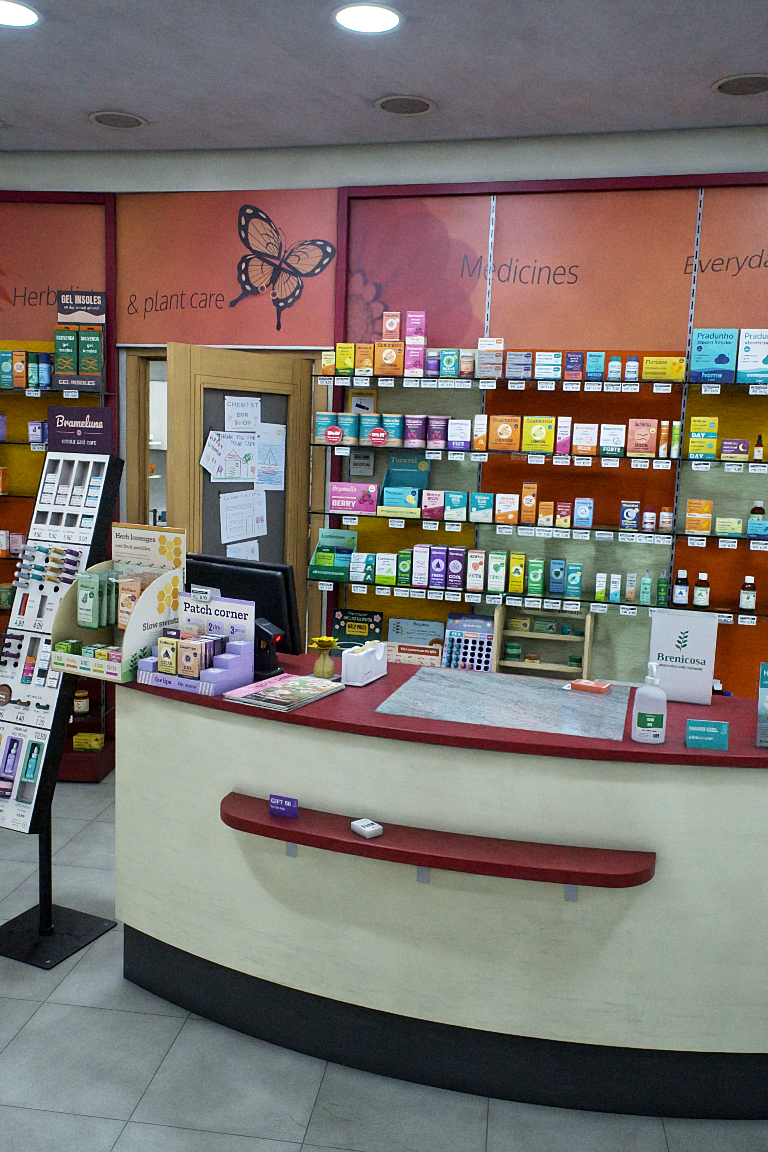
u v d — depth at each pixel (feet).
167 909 9.815
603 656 14.415
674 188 13.357
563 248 13.856
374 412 14.864
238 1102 8.578
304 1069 9.046
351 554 14.773
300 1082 8.866
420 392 14.663
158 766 9.691
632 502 13.290
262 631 9.756
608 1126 8.456
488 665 14.346
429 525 13.983
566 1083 8.621
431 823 8.489
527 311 14.096
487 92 12.066
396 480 14.656
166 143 14.751
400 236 14.455
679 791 8.127
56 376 15.350
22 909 11.808
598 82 11.609
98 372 15.351
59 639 9.962
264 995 9.376
